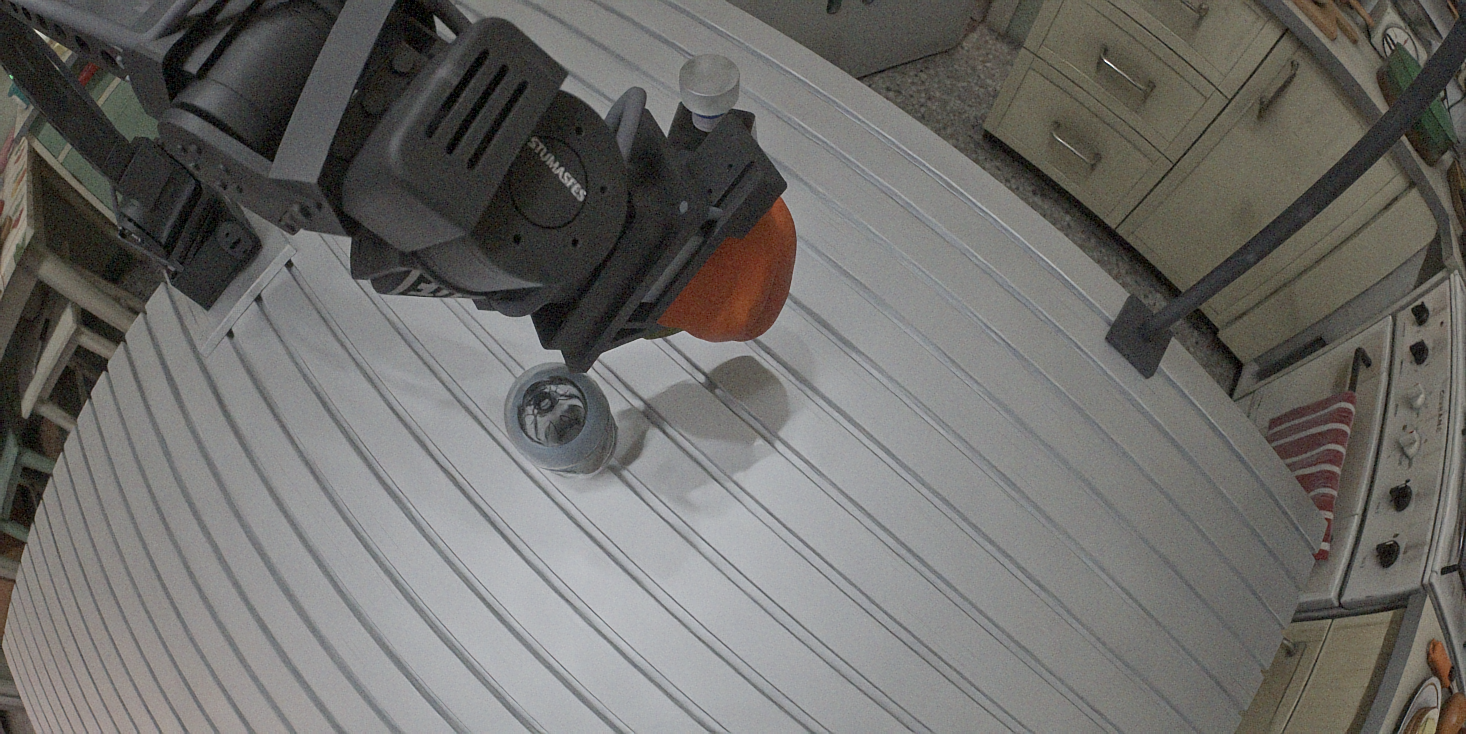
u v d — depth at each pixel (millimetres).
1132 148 1095
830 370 537
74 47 127
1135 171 1132
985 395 545
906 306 555
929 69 1546
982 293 560
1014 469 514
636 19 655
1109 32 931
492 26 147
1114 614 476
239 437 517
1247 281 1075
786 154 599
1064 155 1253
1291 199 849
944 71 1546
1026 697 457
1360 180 674
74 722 383
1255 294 1074
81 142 287
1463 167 505
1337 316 901
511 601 479
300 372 532
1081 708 463
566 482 507
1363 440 618
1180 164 1023
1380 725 293
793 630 487
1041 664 469
